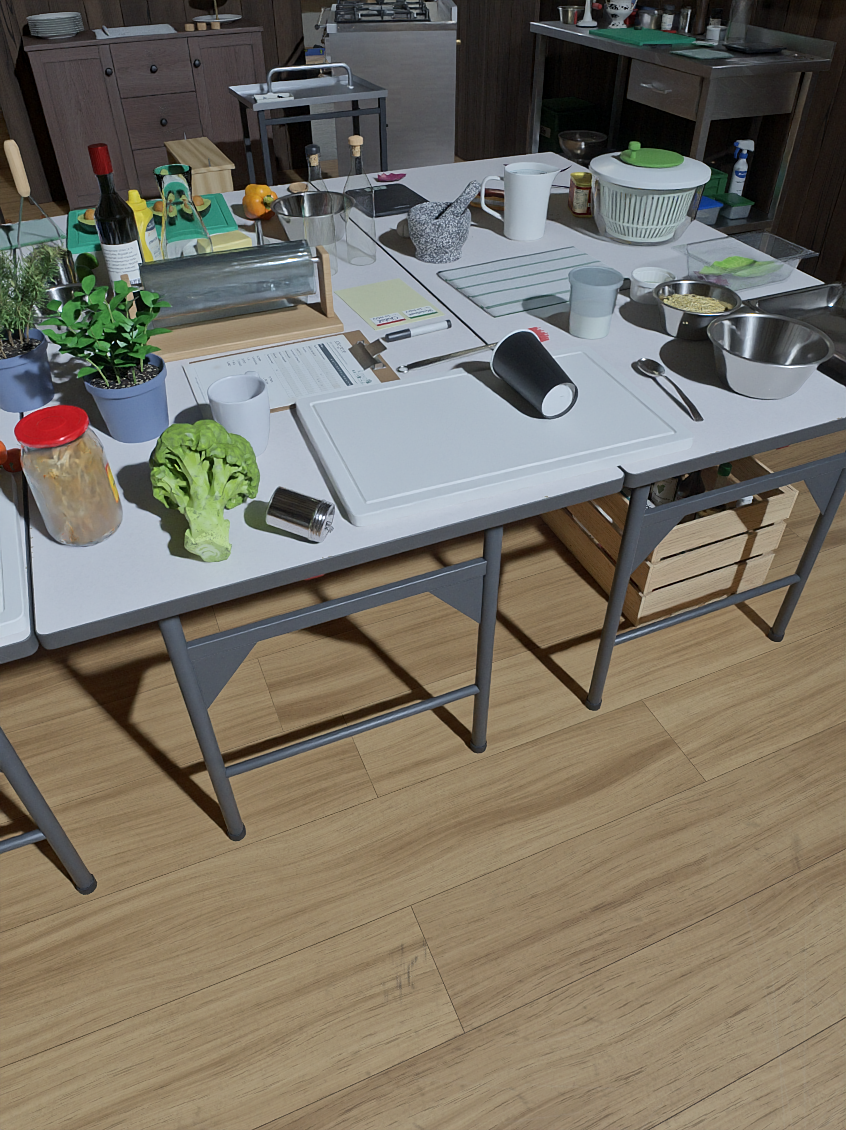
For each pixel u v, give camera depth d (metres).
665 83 3.094
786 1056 1.196
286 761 1.622
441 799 1.552
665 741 1.649
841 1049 1.201
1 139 5.778
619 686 1.763
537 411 1.199
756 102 3.074
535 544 2.139
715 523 1.757
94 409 1.258
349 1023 1.244
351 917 1.375
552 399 1.164
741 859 1.447
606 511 1.875
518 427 1.165
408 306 1.542
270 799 1.554
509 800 1.548
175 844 1.482
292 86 3.334
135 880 1.427
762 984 1.279
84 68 3.844
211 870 1.442
